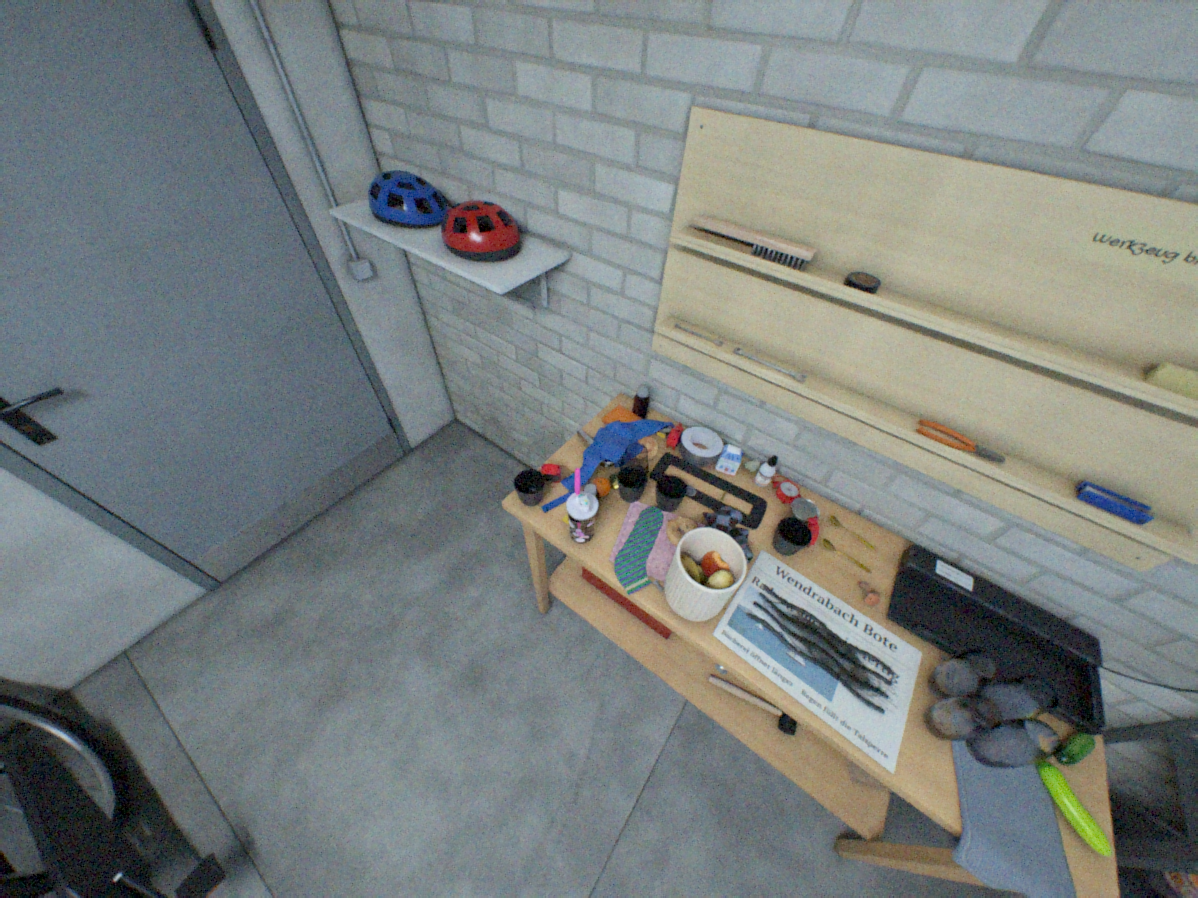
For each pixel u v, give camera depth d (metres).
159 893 1.061
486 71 1.075
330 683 1.594
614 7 0.830
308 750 1.455
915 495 1.068
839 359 0.959
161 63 1.041
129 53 0.997
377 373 1.963
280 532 1.933
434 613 1.789
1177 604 0.865
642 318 1.251
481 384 2.107
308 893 1.232
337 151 1.436
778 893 1.287
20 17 0.868
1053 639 0.933
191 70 1.085
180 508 1.545
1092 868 0.725
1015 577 1.038
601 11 0.847
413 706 1.559
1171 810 1.171
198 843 1.289
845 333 0.918
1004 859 0.721
